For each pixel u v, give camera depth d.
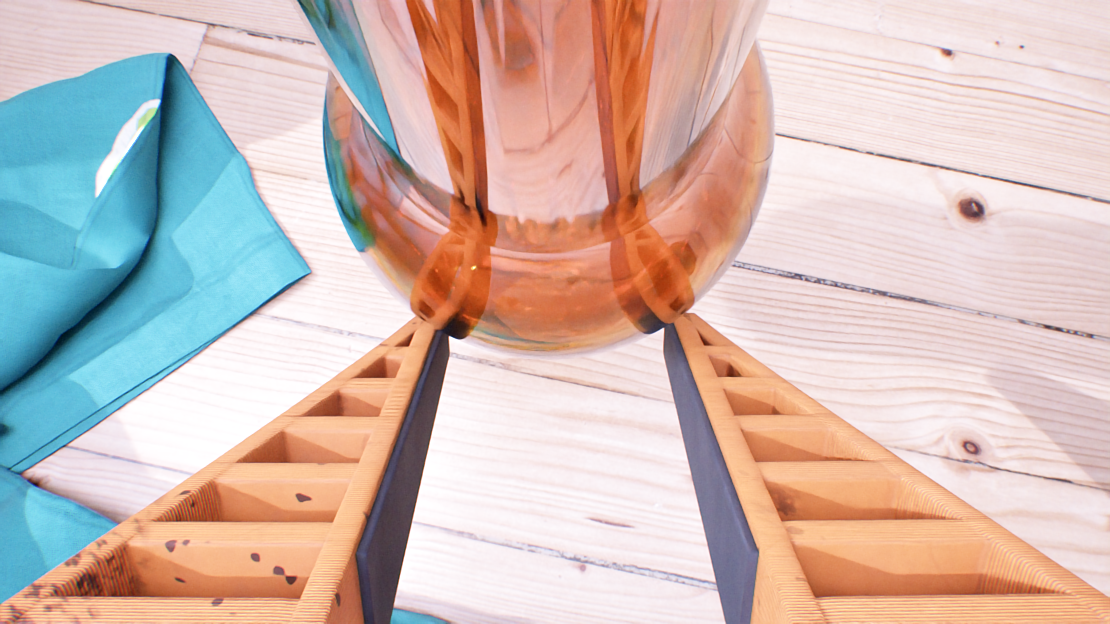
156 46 0.325
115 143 0.302
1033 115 0.329
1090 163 0.323
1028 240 0.312
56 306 0.268
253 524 0.083
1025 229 0.313
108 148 0.301
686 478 0.280
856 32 0.338
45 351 0.276
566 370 0.290
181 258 0.296
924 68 0.334
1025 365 0.297
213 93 0.319
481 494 0.276
